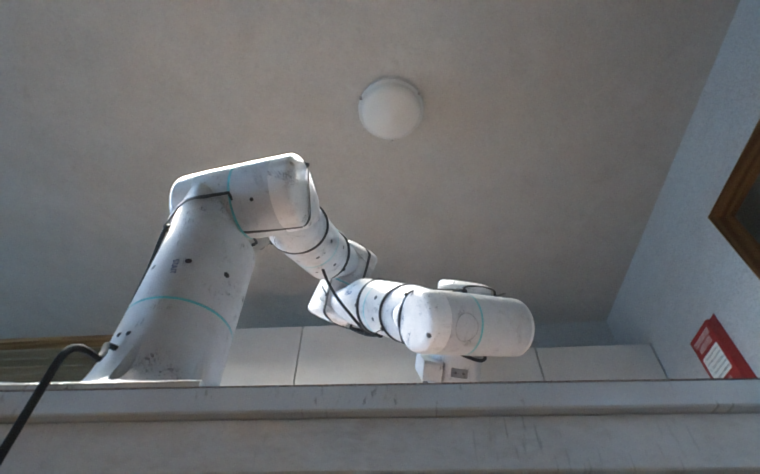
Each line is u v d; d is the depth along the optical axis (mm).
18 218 2407
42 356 3245
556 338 2882
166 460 347
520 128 2051
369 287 898
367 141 2098
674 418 356
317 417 368
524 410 359
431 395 367
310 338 2290
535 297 2807
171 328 483
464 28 1769
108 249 2553
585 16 1738
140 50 1828
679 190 2123
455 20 1750
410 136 2080
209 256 570
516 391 367
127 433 364
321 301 1014
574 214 2376
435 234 2471
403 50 1825
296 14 1737
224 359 528
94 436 363
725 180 1821
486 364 2402
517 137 2081
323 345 2254
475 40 1799
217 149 2128
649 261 2409
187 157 2157
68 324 3001
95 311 2912
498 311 734
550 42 1802
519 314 754
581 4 1710
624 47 1814
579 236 2476
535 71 1879
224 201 673
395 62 1857
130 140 2098
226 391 376
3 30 1779
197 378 469
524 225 2426
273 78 1903
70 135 2082
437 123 2036
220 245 590
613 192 2282
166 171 2210
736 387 362
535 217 2390
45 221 2420
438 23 1757
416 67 1870
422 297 696
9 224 2434
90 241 2514
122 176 2229
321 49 1824
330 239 858
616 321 2818
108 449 355
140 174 2221
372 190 2280
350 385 378
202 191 672
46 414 368
